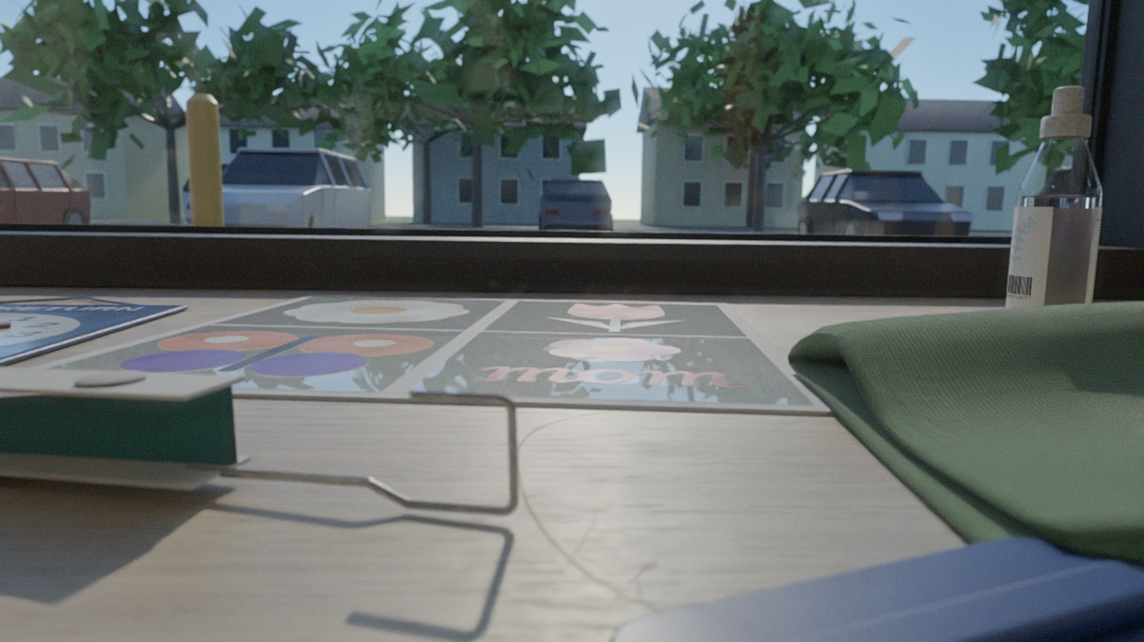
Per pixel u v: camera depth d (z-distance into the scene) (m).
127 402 0.195
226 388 0.190
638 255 0.670
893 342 0.276
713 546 0.162
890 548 0.163
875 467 0.215
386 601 0.138
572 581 0.146
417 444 0.230
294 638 0.125
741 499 0.189
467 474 0.205
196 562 0.152
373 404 0.277
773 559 0.157
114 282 0.664
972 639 0.111
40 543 0.159
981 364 0.265
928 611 0.118
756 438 0.241
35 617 0.131
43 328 0.414
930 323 0.286
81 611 0.133
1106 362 0.266
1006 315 0.290
